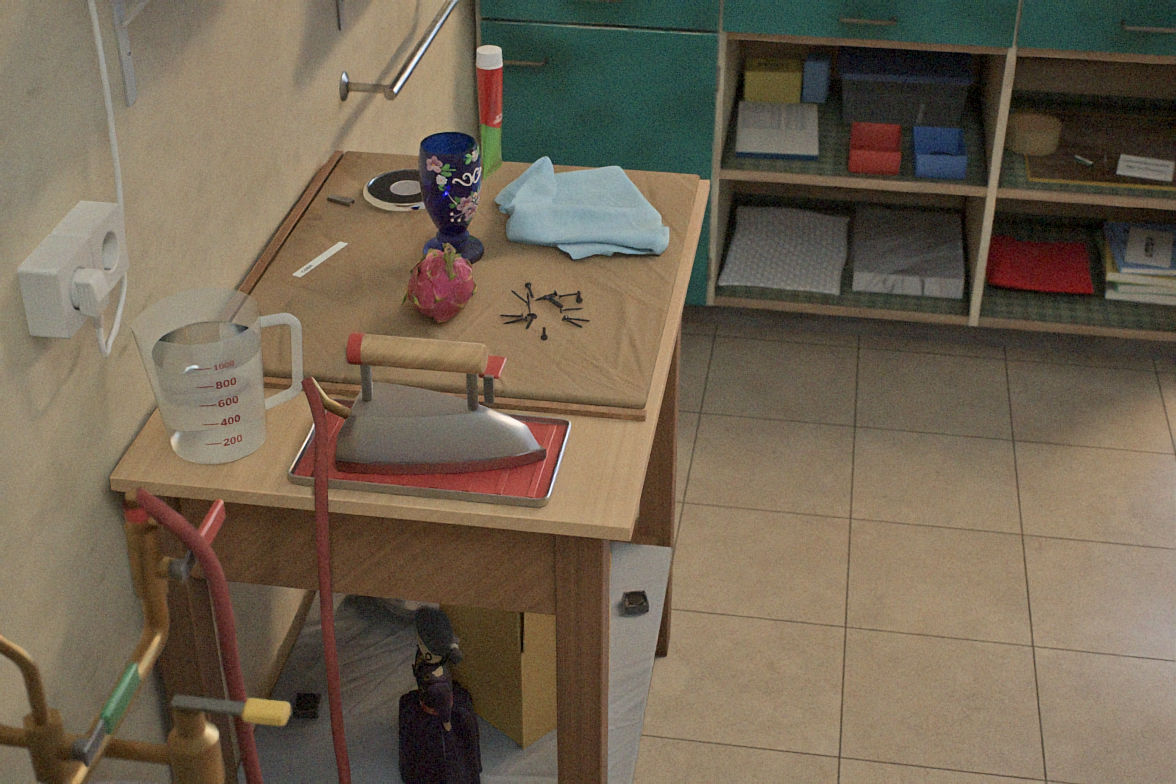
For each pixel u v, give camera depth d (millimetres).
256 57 2082
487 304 1996
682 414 3292
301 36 2247
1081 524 2992
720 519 3004
